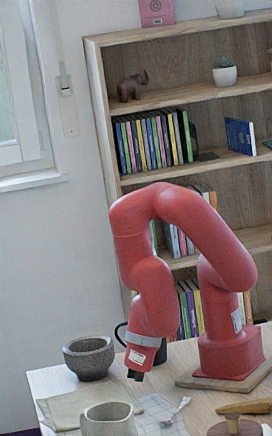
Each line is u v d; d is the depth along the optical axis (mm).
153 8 3785
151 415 2322
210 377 2434
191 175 4020
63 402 2443
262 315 4160
